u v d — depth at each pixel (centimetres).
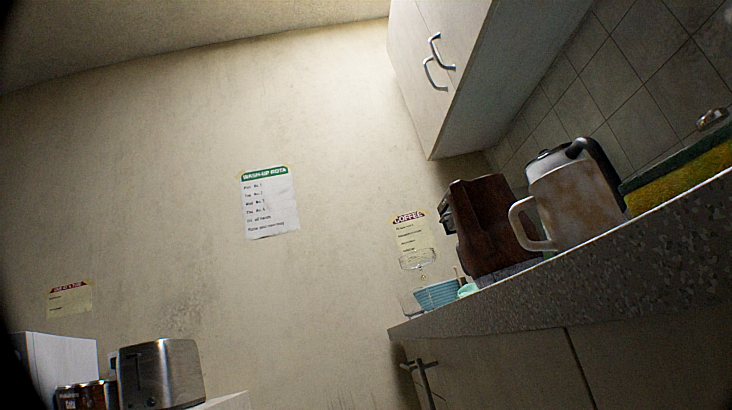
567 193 37.3
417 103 140.8
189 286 125.8
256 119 158.3
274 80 168.3
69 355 95.1
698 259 11.5
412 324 71.6
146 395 80.9
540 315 23.1
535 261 53.2
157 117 154.0
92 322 116.0
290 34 181.6
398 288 133.0
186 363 94.9
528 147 126.3
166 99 158.4
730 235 10.2
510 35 88.4
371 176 151.6
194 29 164.5
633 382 20.7
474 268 55.8
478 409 53.9
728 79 57.6
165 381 83.9
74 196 134.8
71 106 152.3
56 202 132.7
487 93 110.3
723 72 58.2
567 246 37.0
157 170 143.5
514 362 37.8
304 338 122.6
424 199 149.4
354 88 170.6
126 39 156.1
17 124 145.4
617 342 21.8
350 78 173.0
